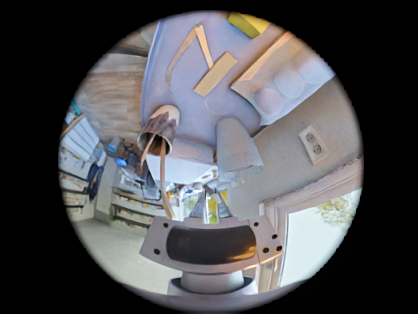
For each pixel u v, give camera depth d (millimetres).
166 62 64
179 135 318
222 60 79
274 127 300
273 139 308
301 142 174
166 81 116
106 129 587
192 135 332
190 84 145
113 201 949
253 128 304
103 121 417
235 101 202
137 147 1397
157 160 336
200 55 66
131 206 1322
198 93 171
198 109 228
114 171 1393
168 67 79
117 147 1160
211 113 246
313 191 119
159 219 64
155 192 1919
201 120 270
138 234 986
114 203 949
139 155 1683
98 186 731
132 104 555
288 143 234
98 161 788
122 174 1470
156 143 218
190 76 121
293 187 190
